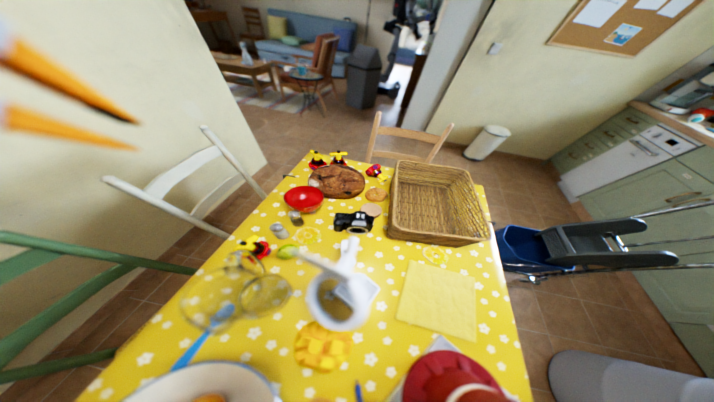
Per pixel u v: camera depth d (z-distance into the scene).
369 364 0.368
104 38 0.616
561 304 1.201
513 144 2.235
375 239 0.562
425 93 1.946
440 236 0.469
